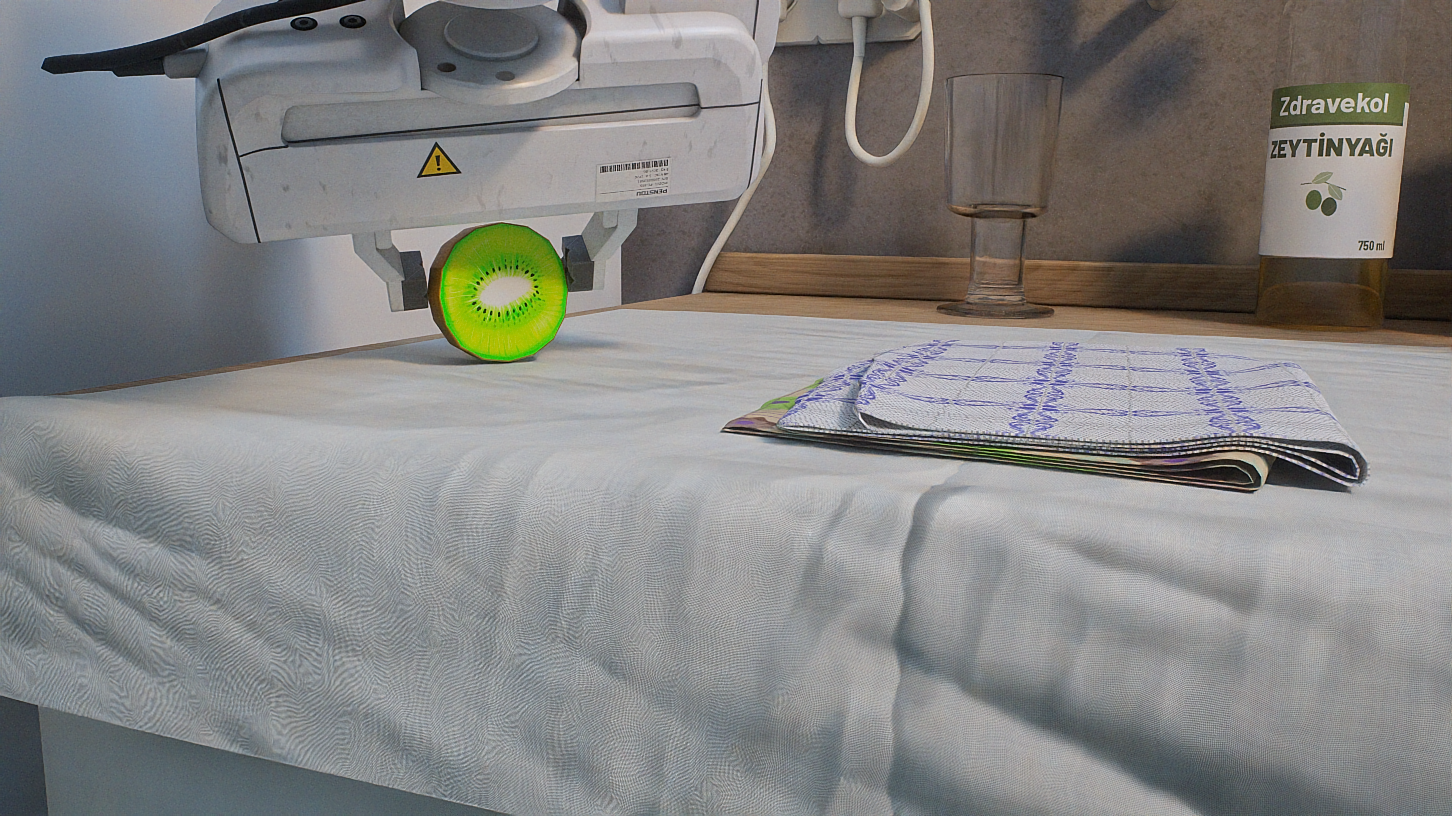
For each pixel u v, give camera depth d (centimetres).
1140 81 77.2
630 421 35.0
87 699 33.6
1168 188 77.5
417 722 29.1
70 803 39.7
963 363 41.7
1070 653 22.7
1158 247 78.3
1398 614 20.7
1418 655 20.5
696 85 41.7
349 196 40.7
